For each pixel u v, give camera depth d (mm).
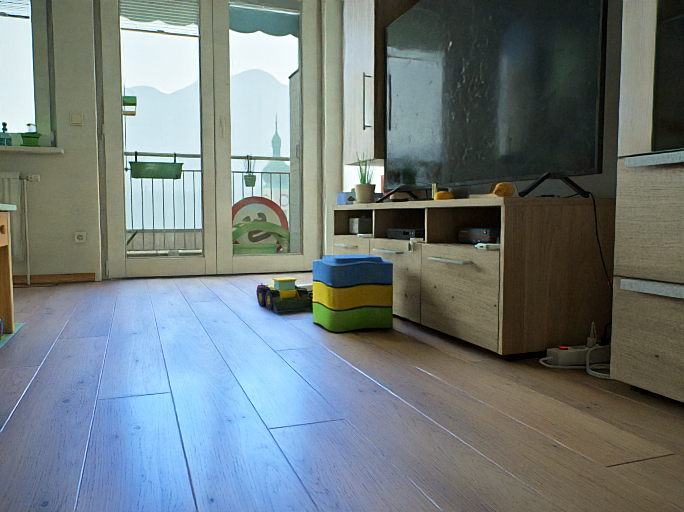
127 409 1315
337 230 3109
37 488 935
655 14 1309
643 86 1345
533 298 1735
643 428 1197
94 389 1467
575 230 1771
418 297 2199
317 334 2145
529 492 920
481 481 958
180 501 892
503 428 1197
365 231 2957
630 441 1127
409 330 2217
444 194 2126
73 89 3758
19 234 3626
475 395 1416
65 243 3805
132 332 2183
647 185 1342
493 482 954
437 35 2399
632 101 1376
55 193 3764
